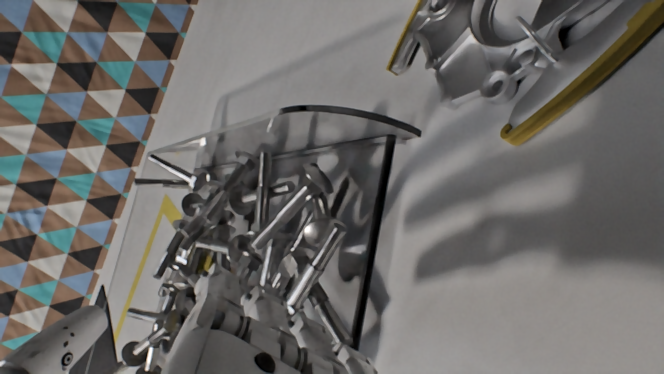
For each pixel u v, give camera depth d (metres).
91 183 0.719
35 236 0.697
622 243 0.150
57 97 0.660
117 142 0.723
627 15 0.158
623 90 0.162
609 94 0.166
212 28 0.618
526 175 0.184
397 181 0.244
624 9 0.159
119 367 0.407
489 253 0.188
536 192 0.179
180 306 0.368
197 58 0.639
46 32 0.631
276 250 0.281
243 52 0.493
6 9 0.600
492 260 0.186
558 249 0.166
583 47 0.168
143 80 0.718
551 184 0.175
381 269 0.236
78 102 0.677
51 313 0.742
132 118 0.725
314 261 0.226
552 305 0.162
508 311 0.175
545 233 0.171
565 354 0.154
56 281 0.732
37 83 0.642
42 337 0.115
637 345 0.139
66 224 0.716
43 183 0.682
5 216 0.667
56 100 0.661
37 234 0.697
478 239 0.194
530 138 0.187
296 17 0.406
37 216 0.690
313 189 0.253
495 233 0.188
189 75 0.649
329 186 0.252
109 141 0.716
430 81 0.244
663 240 0.141
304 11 0.396
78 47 0.657
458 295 0.194
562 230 0.166
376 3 0.308
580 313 0.154
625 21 0.158
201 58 0.622
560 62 0.174
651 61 0.158
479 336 0.181
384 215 0.245
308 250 0.255
